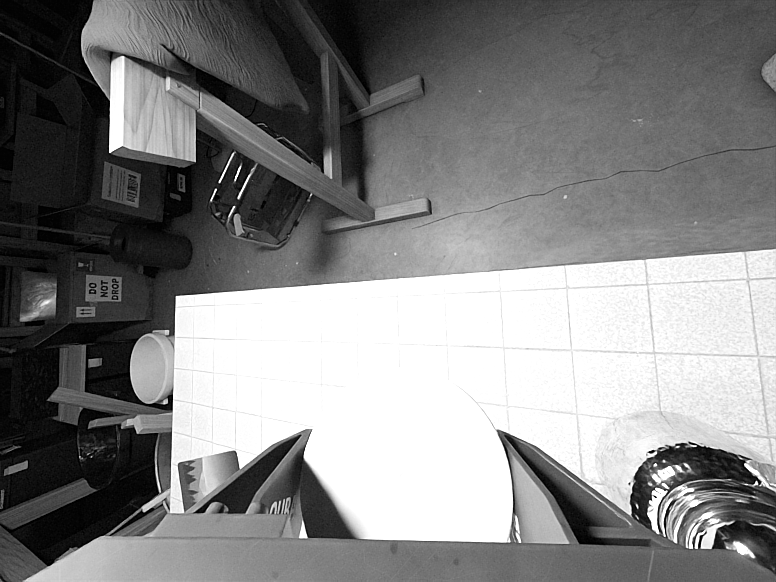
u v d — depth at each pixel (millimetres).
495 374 387
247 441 588
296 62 948
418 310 440
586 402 341
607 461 294
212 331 656
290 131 1633
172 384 1273
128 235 1664
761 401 281
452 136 1212
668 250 891
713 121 863
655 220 908
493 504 85
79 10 2346
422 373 99
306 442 102
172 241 1880
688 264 308
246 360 602
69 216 2295
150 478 2071
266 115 1728
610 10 990
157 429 834
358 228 1398
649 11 944
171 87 510
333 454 92
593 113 996
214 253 1883
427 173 1254
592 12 1013
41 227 1766
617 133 963
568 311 354
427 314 433
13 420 1618
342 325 500
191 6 526
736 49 850
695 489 226
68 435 1558
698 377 301
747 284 289
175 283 2062
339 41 1507
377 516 86
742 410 286
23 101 1717
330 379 505
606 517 75
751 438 283
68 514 2412
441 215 1216
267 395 570
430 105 1264
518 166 1092
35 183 1643
